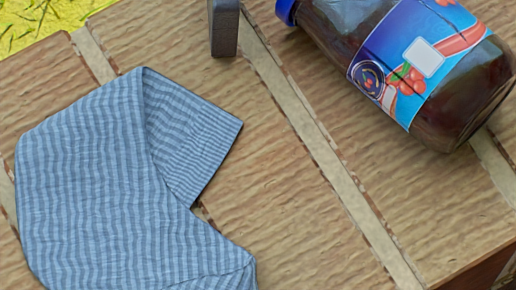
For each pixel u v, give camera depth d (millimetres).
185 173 709
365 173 717
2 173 713
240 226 705
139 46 736
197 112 720
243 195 711
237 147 719
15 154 704
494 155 726
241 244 702
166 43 737
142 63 733
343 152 720
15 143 715
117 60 733
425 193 714
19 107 722
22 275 693
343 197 716
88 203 701
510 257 746
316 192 713
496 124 728
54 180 701
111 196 701
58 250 693
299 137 724
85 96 711
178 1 745
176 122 718
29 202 700
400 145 722
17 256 696
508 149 724
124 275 690
